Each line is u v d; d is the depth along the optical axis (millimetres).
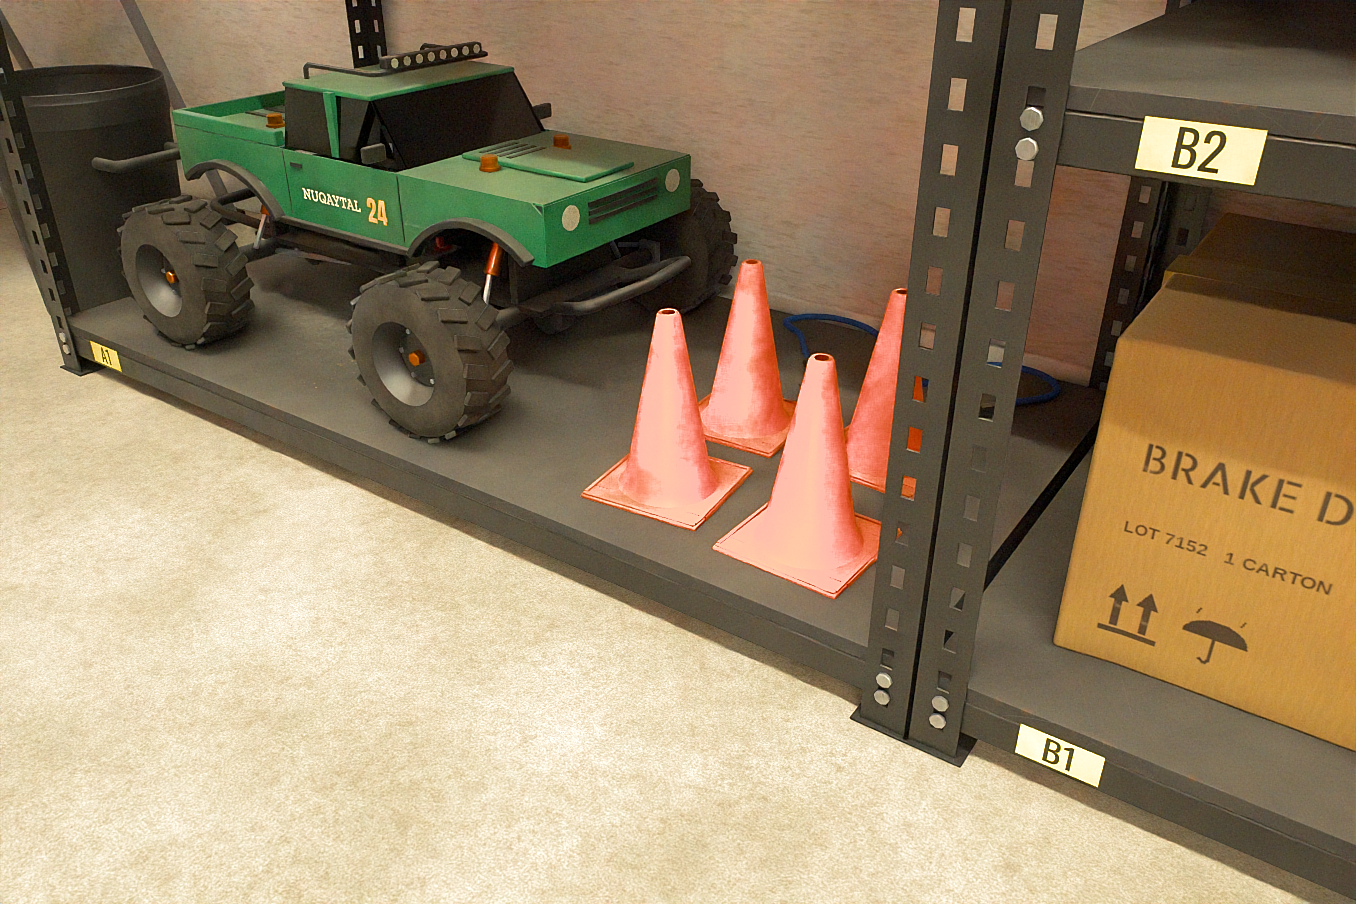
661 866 741
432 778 810
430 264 1090
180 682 903
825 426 890
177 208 1275
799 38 1321
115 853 748
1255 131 553
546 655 936
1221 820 721
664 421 990
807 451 898
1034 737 781
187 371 1279
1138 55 683
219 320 1296
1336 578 698
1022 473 1079
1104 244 1210
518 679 908
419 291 1038
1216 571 743
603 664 926
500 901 715
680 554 949
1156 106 575
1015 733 790
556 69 1551
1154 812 748
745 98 1396
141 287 1325
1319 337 719
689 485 1014
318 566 1051
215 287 1263
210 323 1283
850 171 1351
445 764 823
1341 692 728
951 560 758
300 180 1261
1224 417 702
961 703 803
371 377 1125
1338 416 663
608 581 989
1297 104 548
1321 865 692
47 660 926
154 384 1336
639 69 1471
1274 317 751
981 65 614
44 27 2276
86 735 848
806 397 887
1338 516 683
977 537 738
